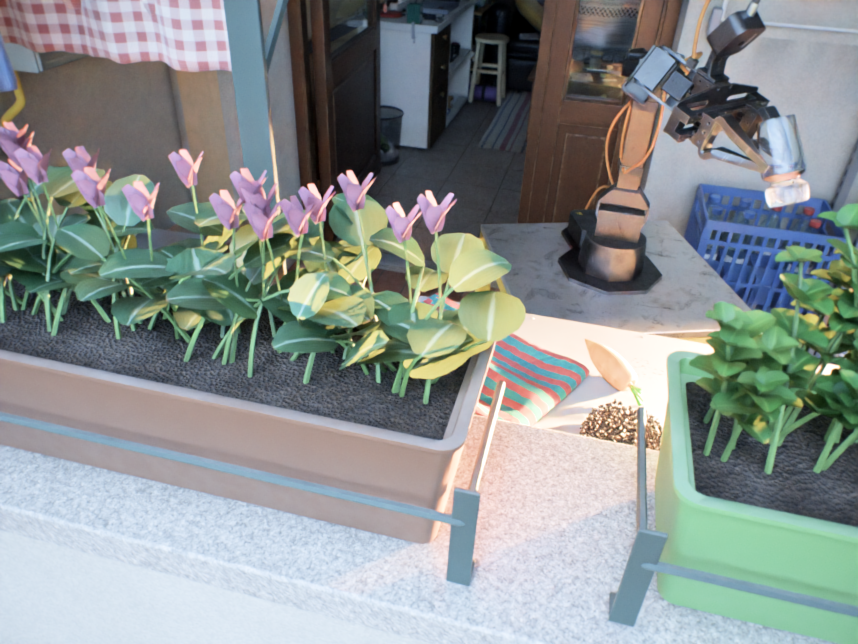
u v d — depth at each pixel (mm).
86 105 2155
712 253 2072
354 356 498
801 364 479
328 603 552
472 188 3766
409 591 544
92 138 2206
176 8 817
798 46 1993
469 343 534
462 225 3375
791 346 428
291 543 577
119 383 527
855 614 457
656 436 899
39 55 1635
